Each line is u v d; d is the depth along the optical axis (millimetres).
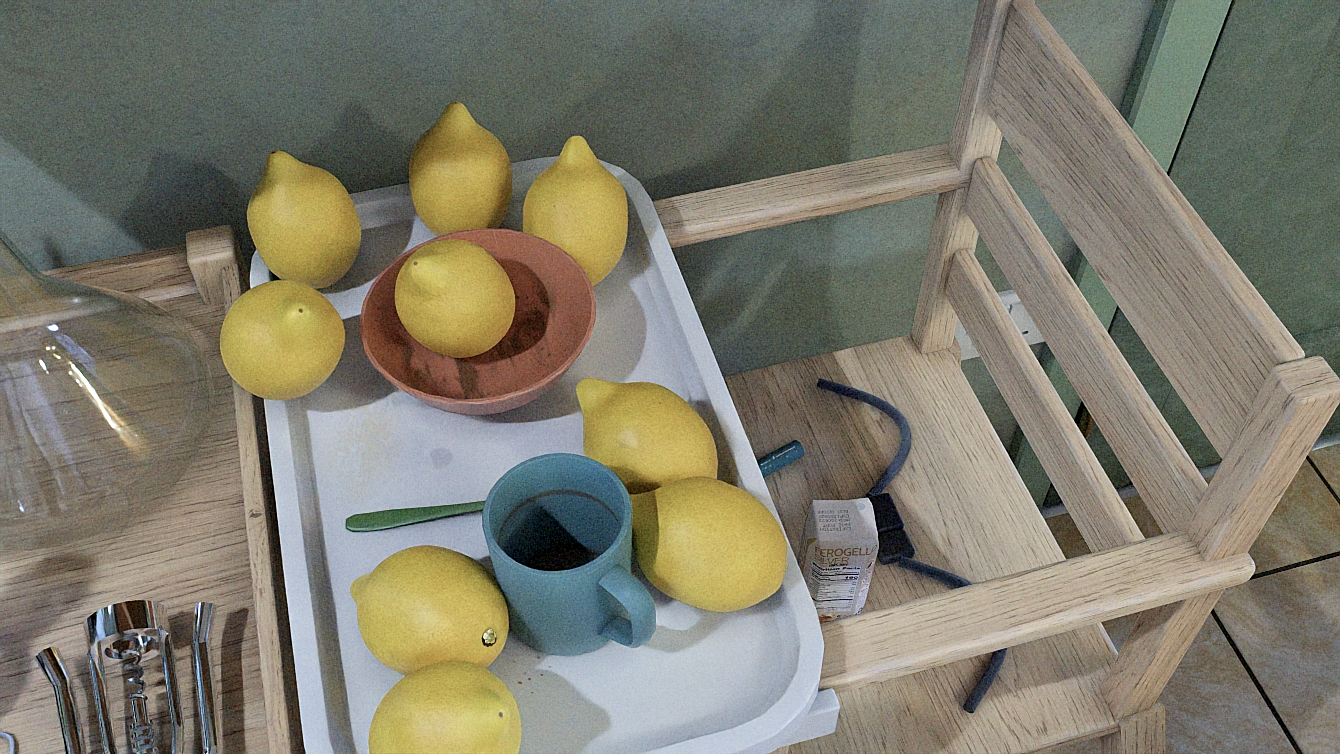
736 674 680
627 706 669
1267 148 1242
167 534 754
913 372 1076
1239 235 1334
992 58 861
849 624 708
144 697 669
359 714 666
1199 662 1528
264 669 668
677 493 669
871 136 1085
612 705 669
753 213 909
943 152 948
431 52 907
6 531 756
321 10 860
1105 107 759
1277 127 1223
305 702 651
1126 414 798
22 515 763
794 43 990
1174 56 1088
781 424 1042
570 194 798
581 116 985
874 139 1088
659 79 979
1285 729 1478
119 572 739
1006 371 951
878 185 926
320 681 659
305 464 763
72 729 657
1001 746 874
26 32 815
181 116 890
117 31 831
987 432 1037
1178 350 728
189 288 873
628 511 640
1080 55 1082
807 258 1175
